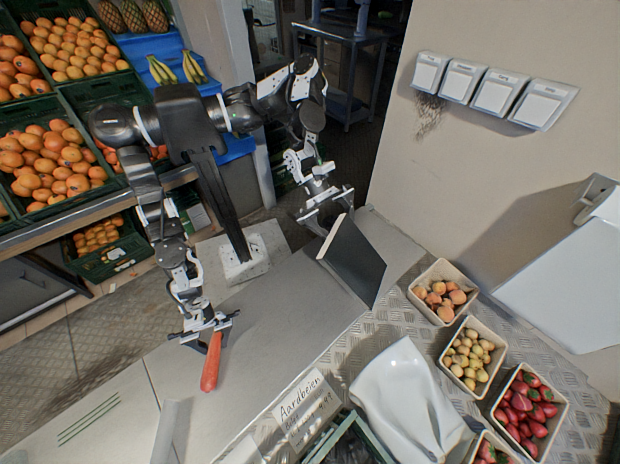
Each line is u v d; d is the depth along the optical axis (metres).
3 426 1.114
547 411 0.571
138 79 1.387
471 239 0.730
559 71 0.424
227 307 0.703
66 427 0.527
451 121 0.602
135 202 1.328
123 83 1.394
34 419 1.131
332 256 0.515
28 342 1.349
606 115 0.409
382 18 2.732
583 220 0.422
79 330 1.393
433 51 0.555
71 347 1.334
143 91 1.474
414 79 0.573
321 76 0.569
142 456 0.497
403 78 0.639
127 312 1.463
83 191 1.147
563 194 0.507
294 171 0.539
